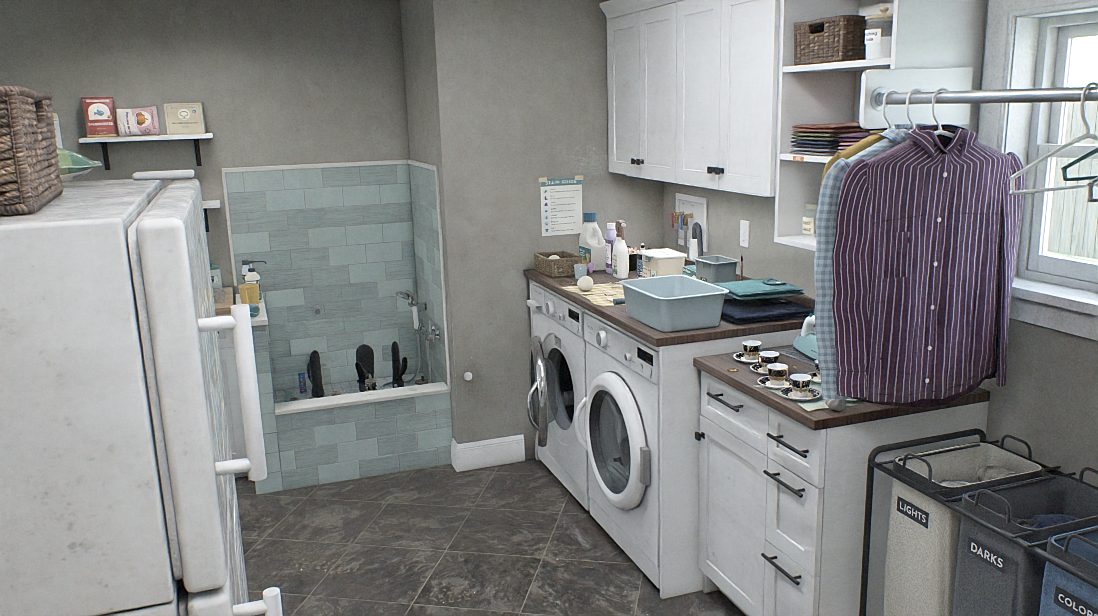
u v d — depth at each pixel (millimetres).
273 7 4539
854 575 2663
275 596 1192
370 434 4446
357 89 4758
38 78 4260
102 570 1076
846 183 2229
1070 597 1961
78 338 1014
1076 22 2390
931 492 2280
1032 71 2522
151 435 1066
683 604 3268
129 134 4330
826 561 2615
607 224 4240
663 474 3196
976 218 2346
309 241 4827
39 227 979
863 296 2286
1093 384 2358
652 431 3235
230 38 4502
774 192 3115
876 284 2305
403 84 4833
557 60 4271
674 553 3283
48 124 1266
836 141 2850
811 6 2987
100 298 1013
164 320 1041
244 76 4560
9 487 1022
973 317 2422
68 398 1024
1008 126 2533
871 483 2524
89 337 1018
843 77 3085
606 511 3758
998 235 2382
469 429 4510
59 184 1315
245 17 4506
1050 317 2446
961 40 2554
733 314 3239
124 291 1020
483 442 4544
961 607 2283
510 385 4536
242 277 4610
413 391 4492
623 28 4087
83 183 1559
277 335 4873
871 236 2271
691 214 4318
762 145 3118
